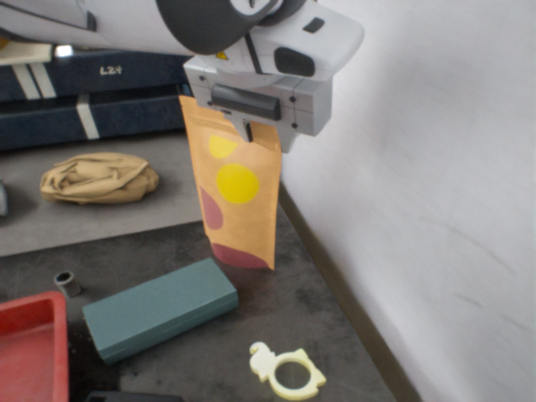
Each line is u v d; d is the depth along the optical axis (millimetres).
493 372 351
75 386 432
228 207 498
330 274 712
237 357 460
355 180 530
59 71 766
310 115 333
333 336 482
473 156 317
